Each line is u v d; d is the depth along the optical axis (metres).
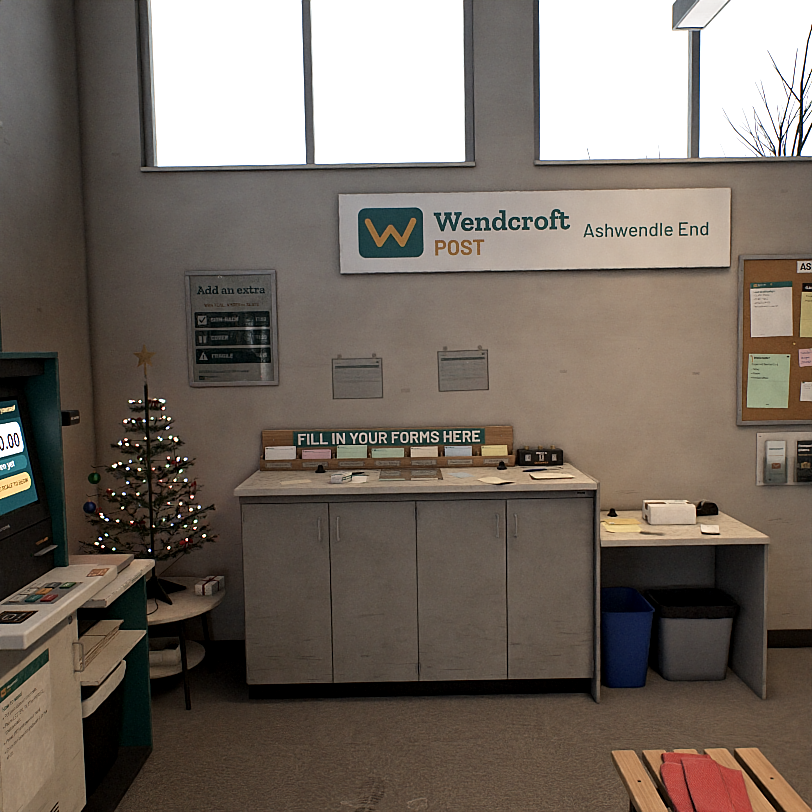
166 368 3.912
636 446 3.955
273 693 3.543
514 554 3.432
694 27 3.464
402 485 3.374
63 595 2.222
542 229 3.848
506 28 3.802
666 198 3.841
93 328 3.895
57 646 2.409
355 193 3.855
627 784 2.035
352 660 3.462
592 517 3.422
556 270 3.888
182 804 2.727
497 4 3.794
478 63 3.813
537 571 3.438
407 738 3.162
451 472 3.705
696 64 3.883
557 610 3.451
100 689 2.747
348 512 3.414
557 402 3.936
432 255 3.854
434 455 3.912
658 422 3.947
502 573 3.438
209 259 3.874
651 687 3.593
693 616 3.597
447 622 3.452
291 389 3.923
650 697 3.491
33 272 3.314
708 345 3.920
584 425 3.946
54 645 2.389
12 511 2.280
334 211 3.861
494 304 3.899
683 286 3.898
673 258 3.862
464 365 3.919
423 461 3.848
